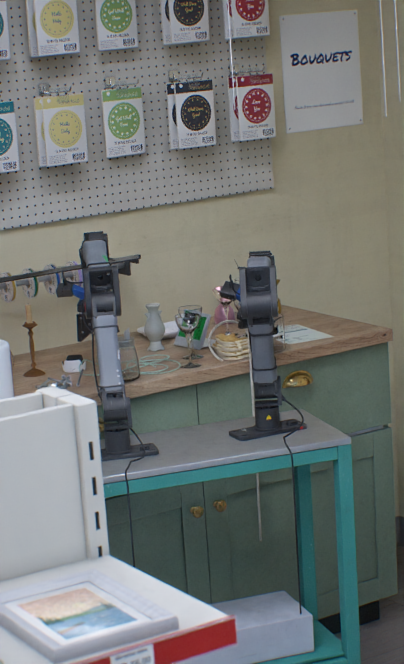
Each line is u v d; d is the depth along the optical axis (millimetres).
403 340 5370
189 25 4678
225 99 4908
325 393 4604
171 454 3993
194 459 3939
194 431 4182
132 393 4232
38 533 2240
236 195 5001
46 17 4428
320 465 4630
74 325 4757
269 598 4288
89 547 2278
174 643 1990
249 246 5053
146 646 1967
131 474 3865
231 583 4518
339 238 5239
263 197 5056
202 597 4471
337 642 4225
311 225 5171
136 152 4694
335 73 5135
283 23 5002
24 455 2211
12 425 2195
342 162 5204
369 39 5196
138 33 4714
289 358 4491
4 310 4627
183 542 4416
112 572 2224
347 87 5168
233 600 4291
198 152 4882
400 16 5103
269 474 4537
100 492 2273
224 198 4979
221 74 4887
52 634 1994
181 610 2072
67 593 2128
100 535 2283
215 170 4923
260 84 4839
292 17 5017
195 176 4888
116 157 4732
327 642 4230
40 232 4655
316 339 4598
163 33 4687
